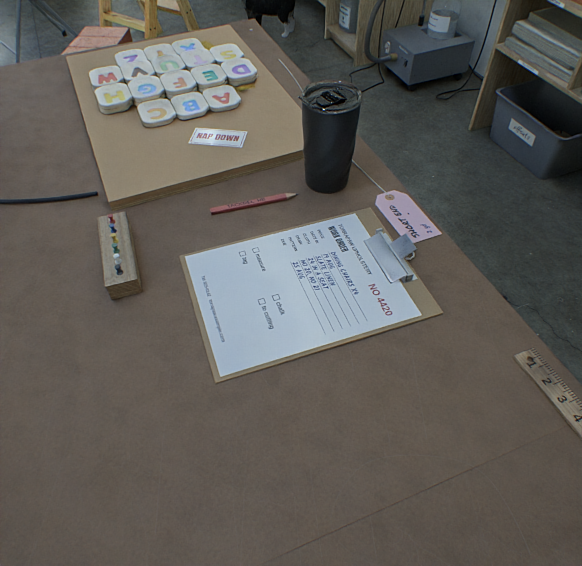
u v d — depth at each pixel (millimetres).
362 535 497
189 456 553
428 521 504
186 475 540
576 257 1944
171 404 595
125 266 702
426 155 2397
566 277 1879
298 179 869
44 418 587
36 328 672
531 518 504
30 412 592
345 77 2907
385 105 2699
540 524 500
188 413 587
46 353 646
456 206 2153
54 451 561
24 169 905
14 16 3592
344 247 753
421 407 585
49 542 500
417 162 2363
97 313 687
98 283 722
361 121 2602
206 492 528
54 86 1101
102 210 827
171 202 836
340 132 744
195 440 565
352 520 507
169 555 489
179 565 484
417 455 548
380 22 2843
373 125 2575
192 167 863
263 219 804
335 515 510
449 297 691
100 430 576
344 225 784
